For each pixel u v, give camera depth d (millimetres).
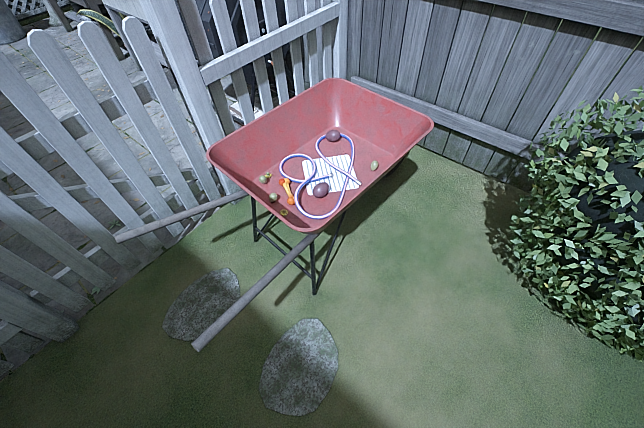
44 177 1053
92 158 2187
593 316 1149
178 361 1323
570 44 1261
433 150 2063
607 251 1026
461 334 1354
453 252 1613
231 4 1600
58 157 2207
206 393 1244
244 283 1543
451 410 1179
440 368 1273
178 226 1646
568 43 1263
